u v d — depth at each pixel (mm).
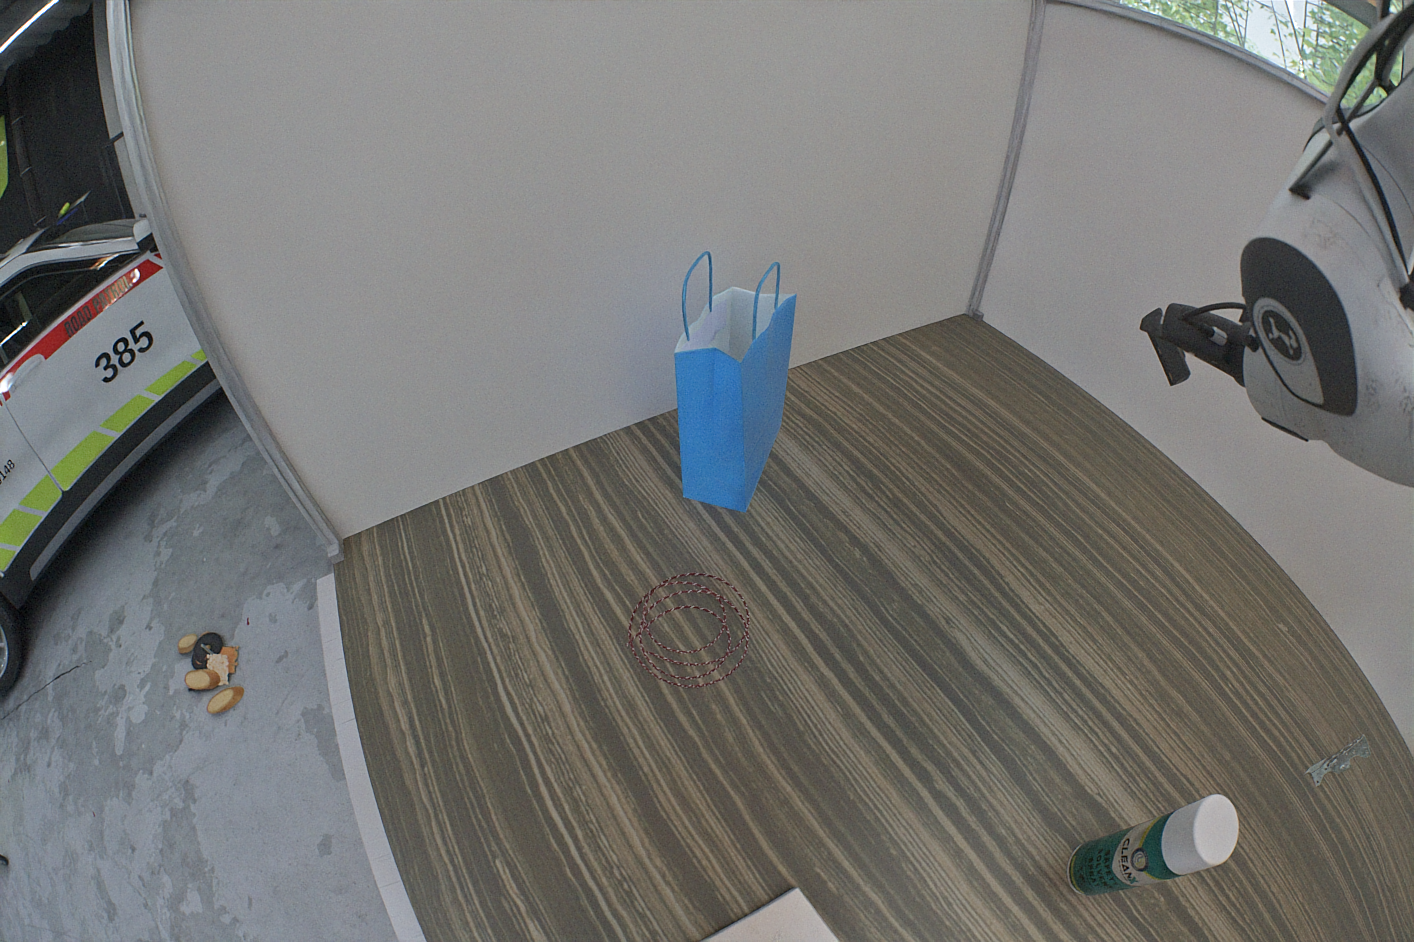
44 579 1143
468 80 381
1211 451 677
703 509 680
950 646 541
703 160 570
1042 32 611
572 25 390
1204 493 703
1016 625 554
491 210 486
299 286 414
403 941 306
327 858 817
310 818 877
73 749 718
